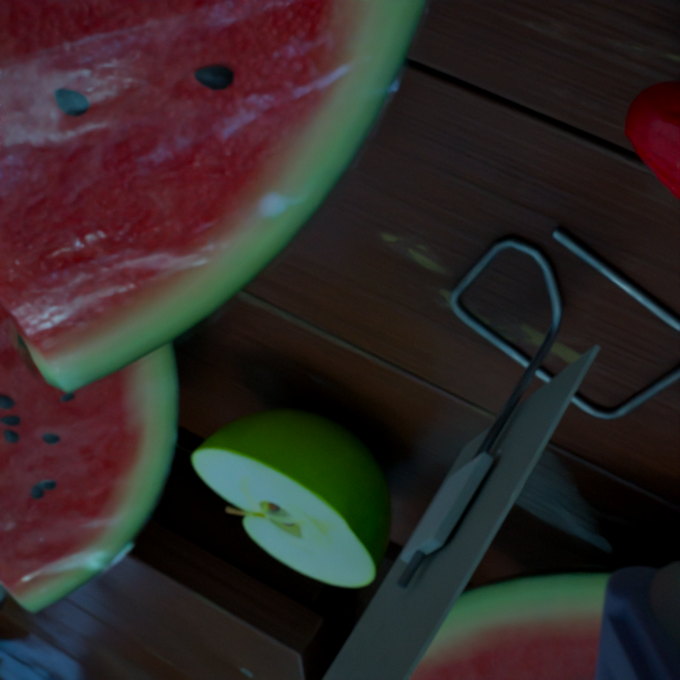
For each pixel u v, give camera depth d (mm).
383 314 409
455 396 427
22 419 448
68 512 486
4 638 952
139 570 573
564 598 386
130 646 713
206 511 587
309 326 444
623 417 379
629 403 367
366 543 454
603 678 71
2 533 482
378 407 460
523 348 380
